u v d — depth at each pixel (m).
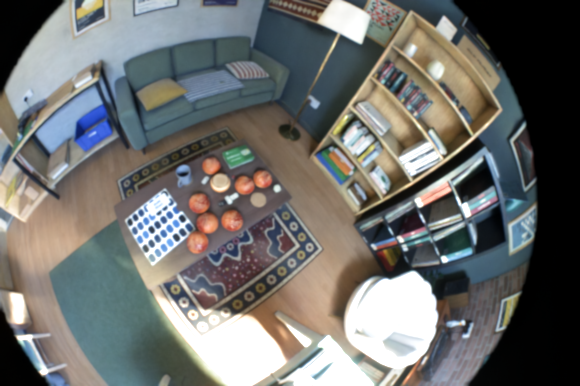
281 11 1.072
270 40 1.514
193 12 0.923
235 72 1.447
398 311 0.894
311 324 1.153
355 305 0.940
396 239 1.195
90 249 0.973
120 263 1.024
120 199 1.220
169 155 1.481
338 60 1.138
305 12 0.939
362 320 0.838
